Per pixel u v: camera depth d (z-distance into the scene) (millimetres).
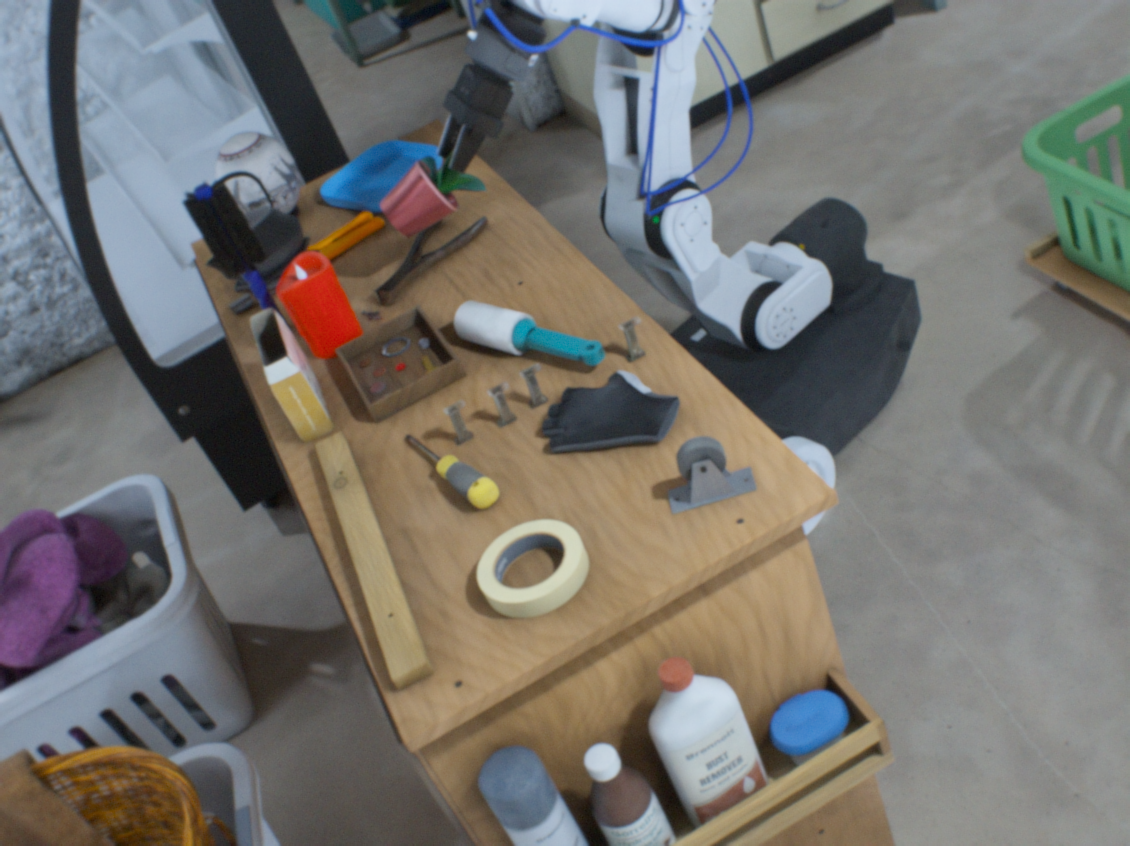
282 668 2576
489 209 1929
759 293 2427
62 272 3709
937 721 2015
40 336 3770
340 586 1382
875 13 3820
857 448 2534
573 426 1430
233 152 2016
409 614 1287
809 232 2522
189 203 1684
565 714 1288
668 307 3110
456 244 1851
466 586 1319
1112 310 2493
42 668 2287
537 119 4079
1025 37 3556
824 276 2481
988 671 2054
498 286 1751
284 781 2347
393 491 1479
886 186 3210
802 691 1427
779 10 3592
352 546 1396
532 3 1593
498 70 1613
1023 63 3454
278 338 1681
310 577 2764
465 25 5005
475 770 1275
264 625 2692
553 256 1765
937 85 3509
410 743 1191
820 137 3495
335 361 1737
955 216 3021
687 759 1293
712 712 1276
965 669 2071
